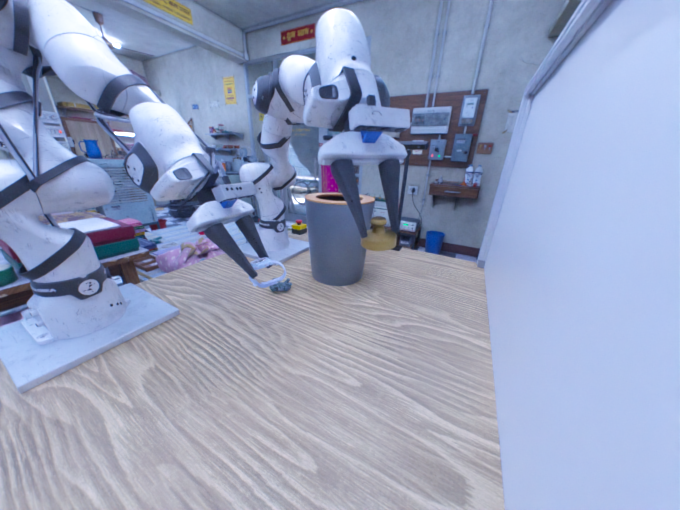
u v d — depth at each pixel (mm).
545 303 338
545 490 233
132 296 701
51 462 333
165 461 341
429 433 393
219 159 4813
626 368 173
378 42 2867
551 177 440
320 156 357
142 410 408
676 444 128
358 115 308
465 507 308
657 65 216
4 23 410
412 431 395
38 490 304
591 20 394
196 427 386
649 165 198
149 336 574
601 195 260
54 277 495
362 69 357
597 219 257
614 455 165
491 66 2459
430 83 2725
